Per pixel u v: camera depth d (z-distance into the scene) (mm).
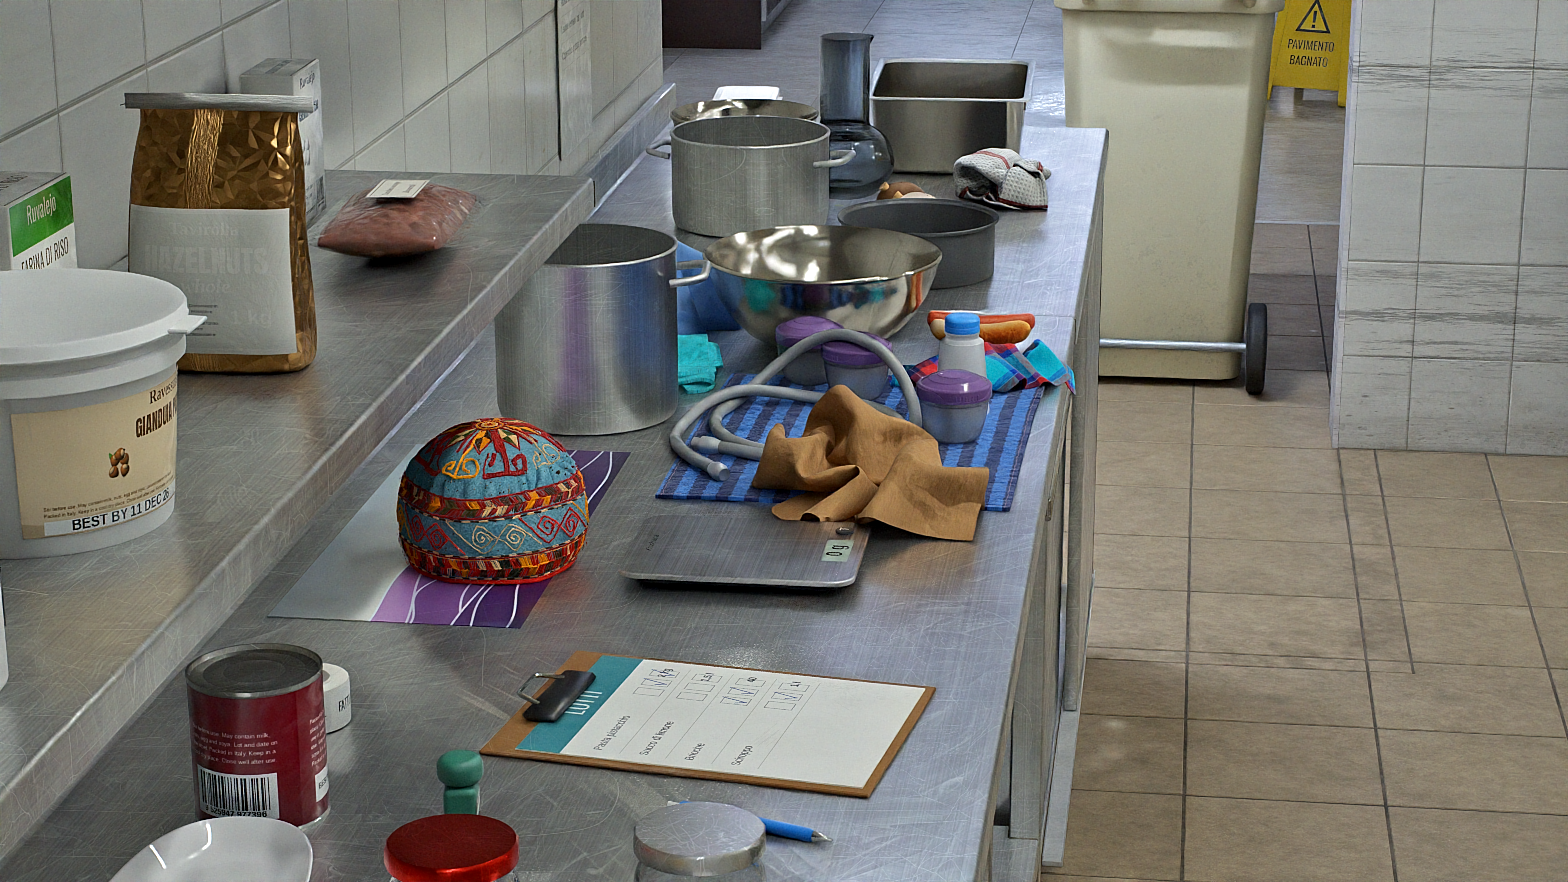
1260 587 5318
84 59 2334
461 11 3527
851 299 3375
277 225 2152
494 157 3722
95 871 2140
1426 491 5842
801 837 2179
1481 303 5986
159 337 1802
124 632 1679
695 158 4026
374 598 2681
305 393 2143
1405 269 5987
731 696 2442
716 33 10833
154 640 1676
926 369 3303
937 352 3476
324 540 2839
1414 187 5936
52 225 2039
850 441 2927
